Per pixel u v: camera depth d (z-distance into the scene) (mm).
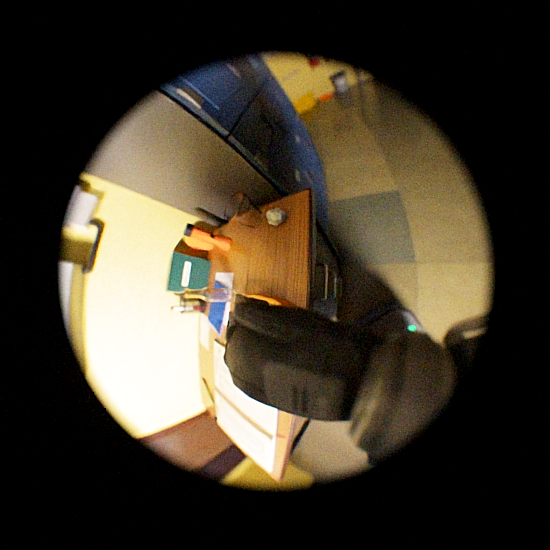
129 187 259
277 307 74
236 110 179
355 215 857
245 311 76
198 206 435
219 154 224
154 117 103
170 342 409
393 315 462
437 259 482
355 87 863
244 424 246
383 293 678
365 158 822
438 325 426
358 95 842
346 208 907
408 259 604
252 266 339
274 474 155
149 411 253
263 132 274
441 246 468
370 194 793
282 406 51
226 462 495
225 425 296
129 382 237
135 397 233
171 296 437
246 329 76
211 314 433
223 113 156
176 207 428
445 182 420
